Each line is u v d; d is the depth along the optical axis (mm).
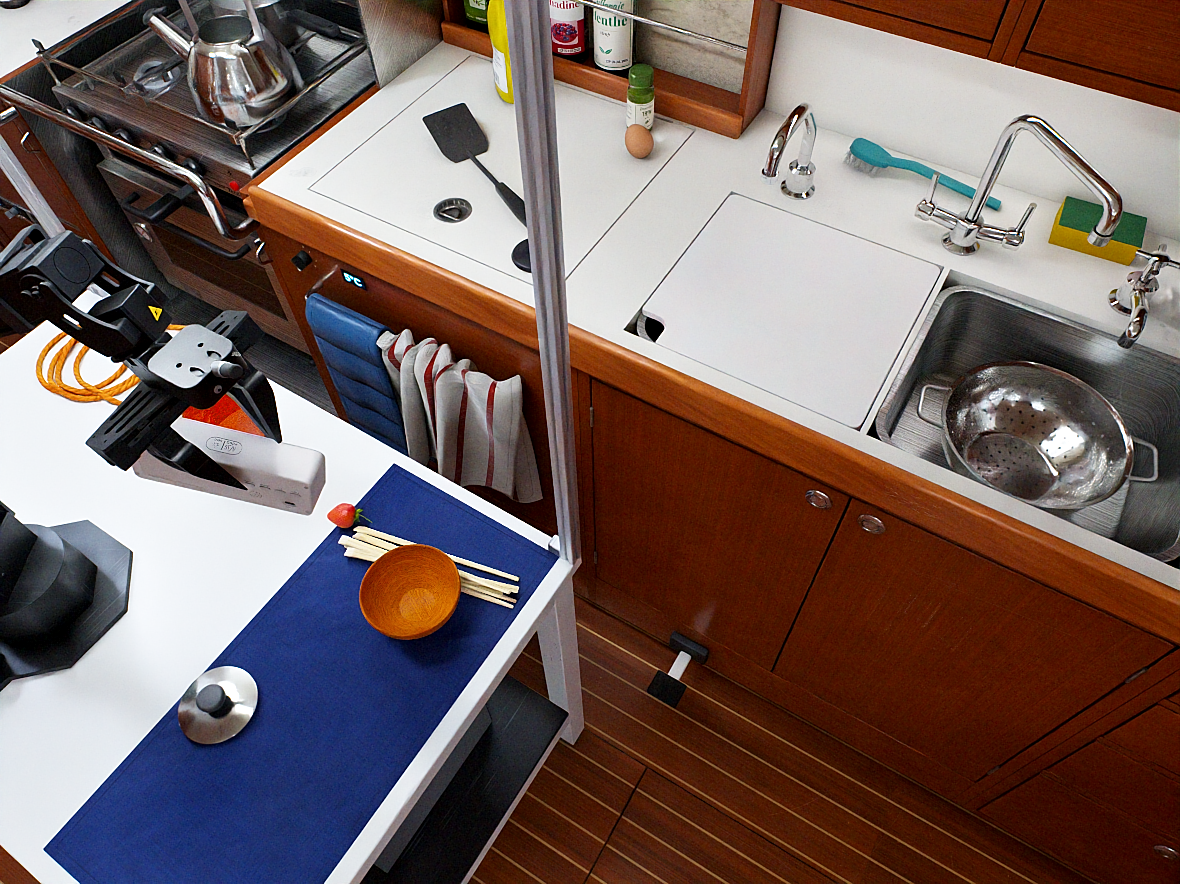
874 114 1302
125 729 957
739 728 1698
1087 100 1128
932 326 1160
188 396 560
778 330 1113
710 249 1206
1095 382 1165
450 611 974
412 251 1214
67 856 880
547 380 771
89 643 1008
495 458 1388
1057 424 1182
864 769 1648
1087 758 1184
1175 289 1144
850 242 1209
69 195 1682
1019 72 1148
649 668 1773
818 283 1163
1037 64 950
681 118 1378
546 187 588
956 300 1179
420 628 1003
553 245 635
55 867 875
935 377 1292
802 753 1667
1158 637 928
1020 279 1160
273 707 967
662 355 1092
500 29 1312
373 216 1261
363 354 1340
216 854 879
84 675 994
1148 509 1063
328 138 1373
